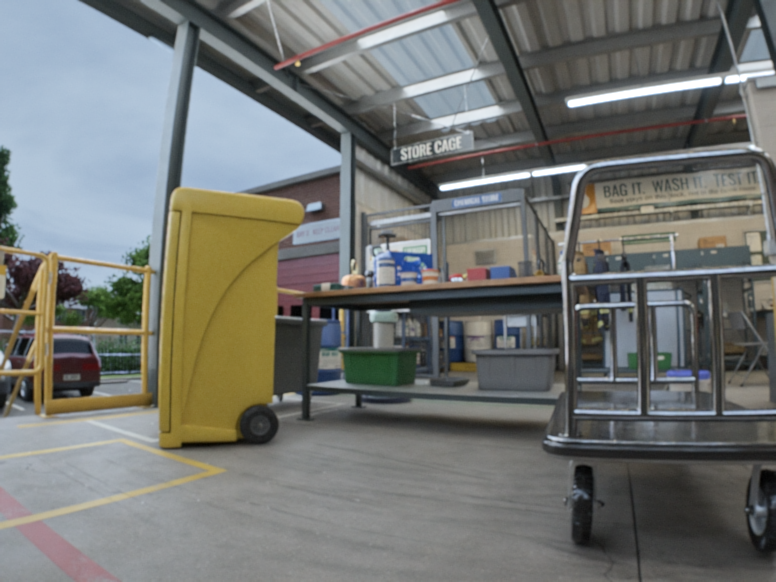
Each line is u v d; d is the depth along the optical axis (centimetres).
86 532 100.1
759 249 568.0
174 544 99.6
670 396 156.1
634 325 467.9
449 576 88.2
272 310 224.4
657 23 385.2
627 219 693.0
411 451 203.2
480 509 127.5
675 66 453.4
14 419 231.4
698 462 82.7
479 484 151.7
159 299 331.6
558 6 382.2
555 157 740.5
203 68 456.7
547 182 770.0
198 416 204.3
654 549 90.8
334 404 359.5
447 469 172.2
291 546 103.3
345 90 553.8
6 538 89.2
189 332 204.4
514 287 223.9
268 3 356.0
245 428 209.5
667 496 123.7
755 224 573.6
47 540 92.1
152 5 323.3
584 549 95.7
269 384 220.5
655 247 653.7
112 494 130.0
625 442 90.6
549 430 108.1
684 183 630.3
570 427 100.6
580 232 720.3
